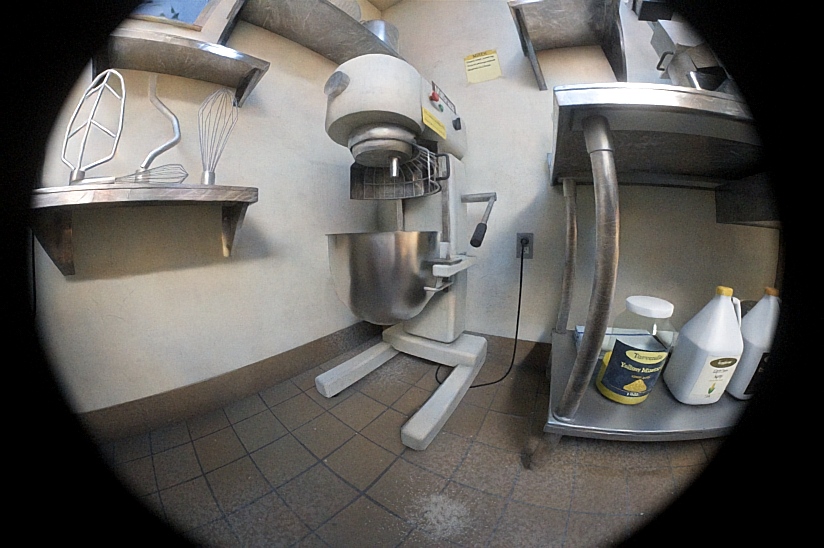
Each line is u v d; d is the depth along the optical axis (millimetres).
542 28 456
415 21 903
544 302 785
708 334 167
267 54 553
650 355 238
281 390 691
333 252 539
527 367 824
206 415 446
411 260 508
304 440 463
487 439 472
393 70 433
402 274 503
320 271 937
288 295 806
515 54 666
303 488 293
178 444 277
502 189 840
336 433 513
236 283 630
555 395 372
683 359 214
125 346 287
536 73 593
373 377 841
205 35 317
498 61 720
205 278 538
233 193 416
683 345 230
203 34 308
